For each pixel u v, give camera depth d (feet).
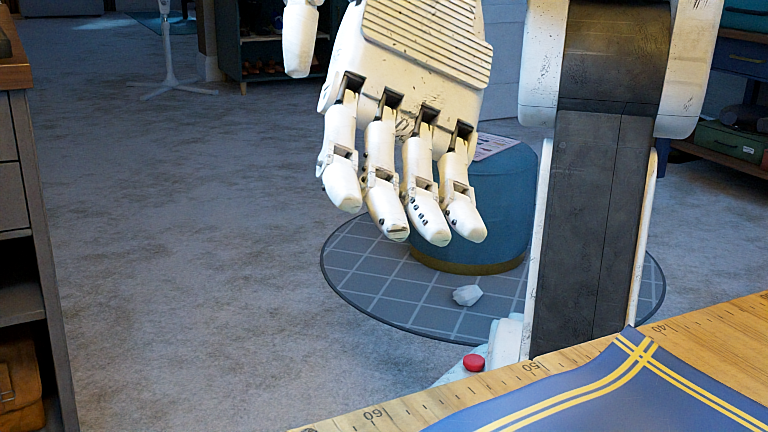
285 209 9.947
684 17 2.531
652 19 2.657
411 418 1.235
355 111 1.104
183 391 6.165
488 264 8.182
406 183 1.080
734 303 1.638
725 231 9.635
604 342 1.472
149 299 7.585
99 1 26.013
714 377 1.372
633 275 2.896
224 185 10.745
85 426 5.731
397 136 1.147
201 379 6.326
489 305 7.608
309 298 7.685
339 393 6.189
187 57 19.725
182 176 11.055
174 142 12.630
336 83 1.109
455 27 1.205
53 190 10.379
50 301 4.368
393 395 6.182
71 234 9.022
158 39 22.211
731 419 1.256
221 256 8.558
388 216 0.936
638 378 1.359
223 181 10.900
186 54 20.117
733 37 9.902
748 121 11.166
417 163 1.103
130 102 15.087
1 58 3.928
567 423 1.232
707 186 11.239
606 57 2.654
